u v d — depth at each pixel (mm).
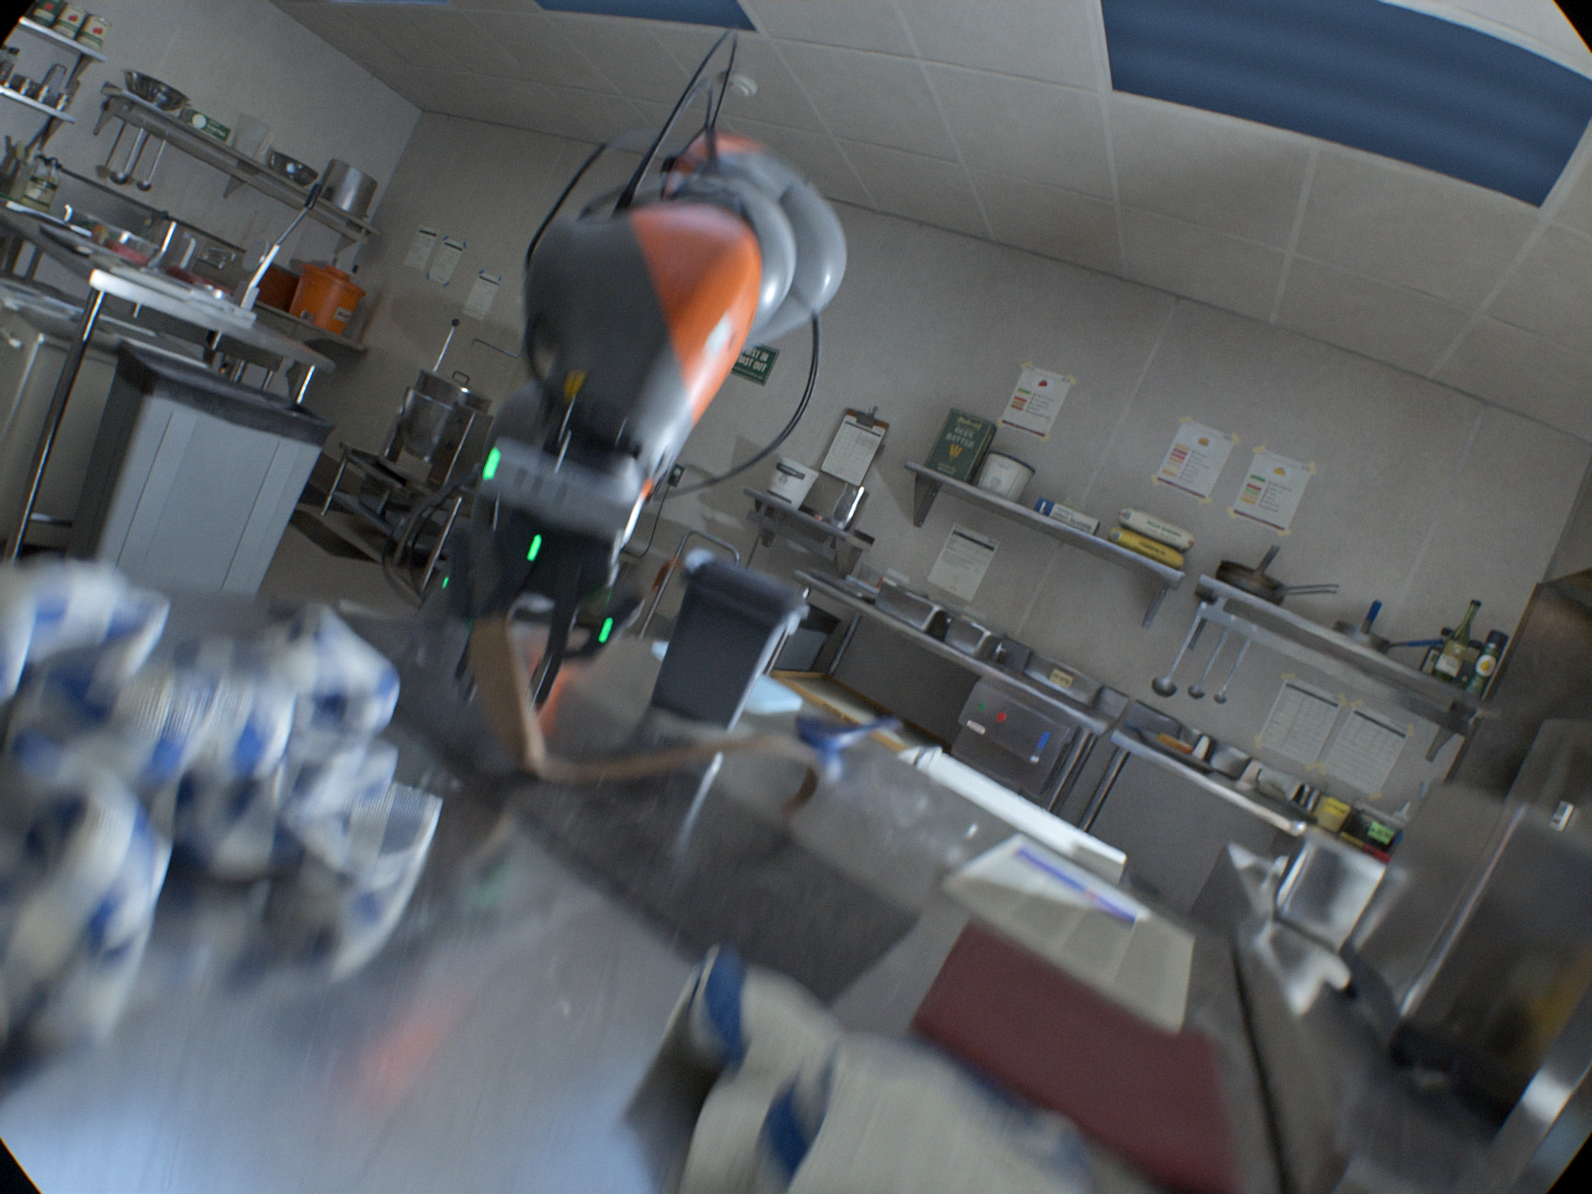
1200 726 3079
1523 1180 375
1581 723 2187
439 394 4177
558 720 624
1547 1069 417
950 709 3483
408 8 3740
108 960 233
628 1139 273
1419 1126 440
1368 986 634
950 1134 193
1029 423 3476
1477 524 2747
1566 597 2593
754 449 4020
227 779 295
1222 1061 554
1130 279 3341
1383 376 2927
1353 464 2946
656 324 535
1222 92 2000
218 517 2144
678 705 783
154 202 4329
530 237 4823
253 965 266
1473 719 2690
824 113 3152
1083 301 3436
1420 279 2312
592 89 3893
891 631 3628
